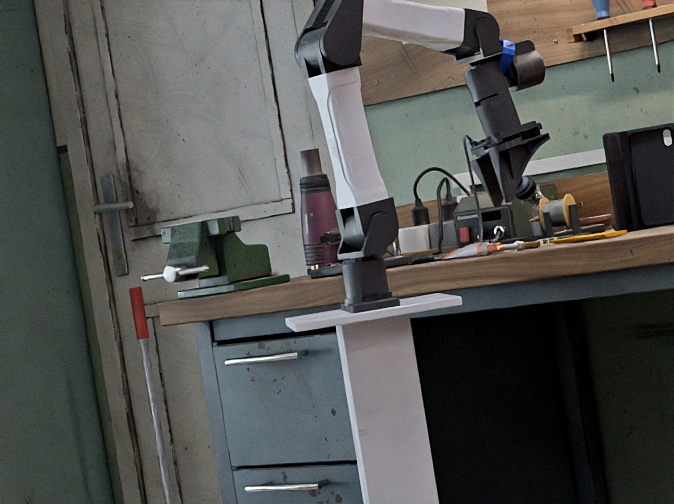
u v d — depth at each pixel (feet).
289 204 13.236
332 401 10.692
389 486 9.371
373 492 9.365
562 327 11.756
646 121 11.449
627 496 11.844
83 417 14.820
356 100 9.467
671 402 11.560
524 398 11.566
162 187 14.060
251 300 10.853
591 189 11.662
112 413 14.638
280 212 13.300
